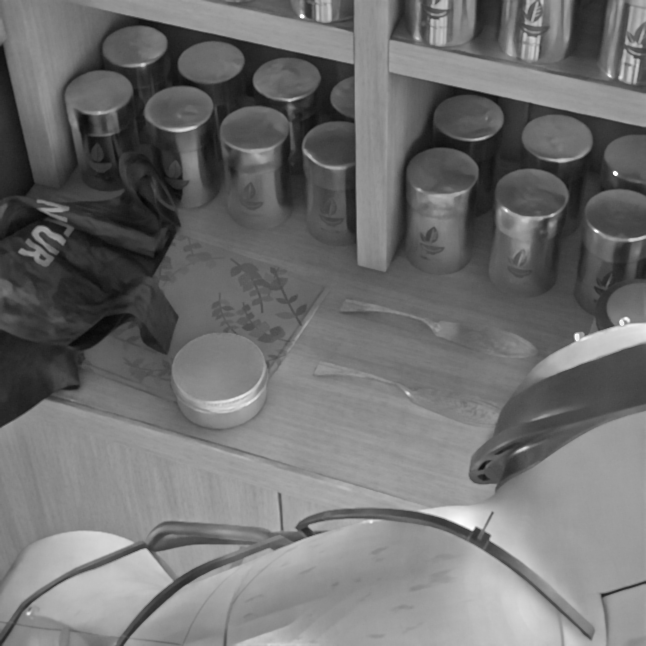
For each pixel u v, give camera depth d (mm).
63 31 1435
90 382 1336
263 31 1264
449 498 1240
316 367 1340
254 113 1424
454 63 1213
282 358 1348
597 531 555
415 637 519
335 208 1410
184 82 1477
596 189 1494
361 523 580
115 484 1416
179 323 1381
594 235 1310
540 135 1392
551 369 591
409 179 1357
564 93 1193
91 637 647
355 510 576
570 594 549
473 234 1410
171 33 1585
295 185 1509
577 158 1373
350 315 1384
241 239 1457
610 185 1370
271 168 1410
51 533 1534
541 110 1481
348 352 1353
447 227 1371
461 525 536
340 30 1232
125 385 1333
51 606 696
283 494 1321
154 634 610
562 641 541
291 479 1269
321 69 1543
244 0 1259
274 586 569
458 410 1302
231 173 1424
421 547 536
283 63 1476
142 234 1417
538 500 566
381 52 1231
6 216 1412
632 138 1386
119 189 1509
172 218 1458
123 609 655
